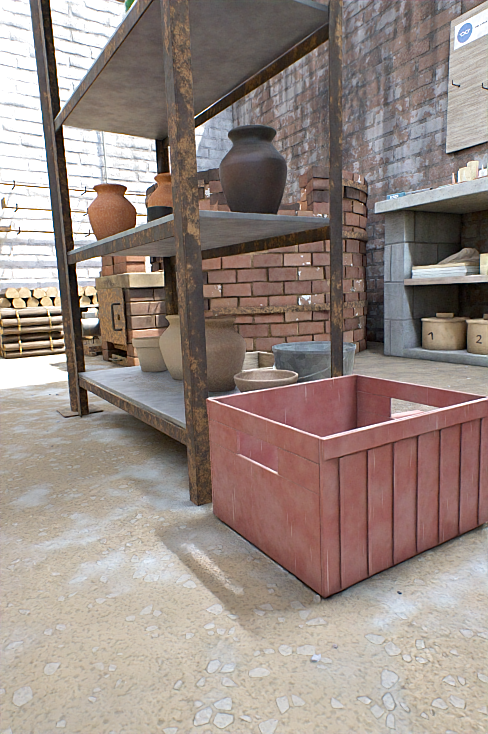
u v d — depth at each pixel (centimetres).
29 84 388.3
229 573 71.3
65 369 279.6
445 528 76.1
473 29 272.8
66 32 398.4
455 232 289.4
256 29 103.6
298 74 397.4
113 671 53.9
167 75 84.3
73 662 55.5
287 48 112.1
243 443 89.9
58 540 83.1
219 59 116.0
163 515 90.6
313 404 98.1
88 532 85.4
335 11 98.8
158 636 59.0
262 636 58.3
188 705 49.2
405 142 319.6
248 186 101.6
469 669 52.5
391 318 280.3
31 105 390.2
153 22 99.7
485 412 78.0
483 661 53.6
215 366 121.8
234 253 142.4
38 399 199.3
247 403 89.5
